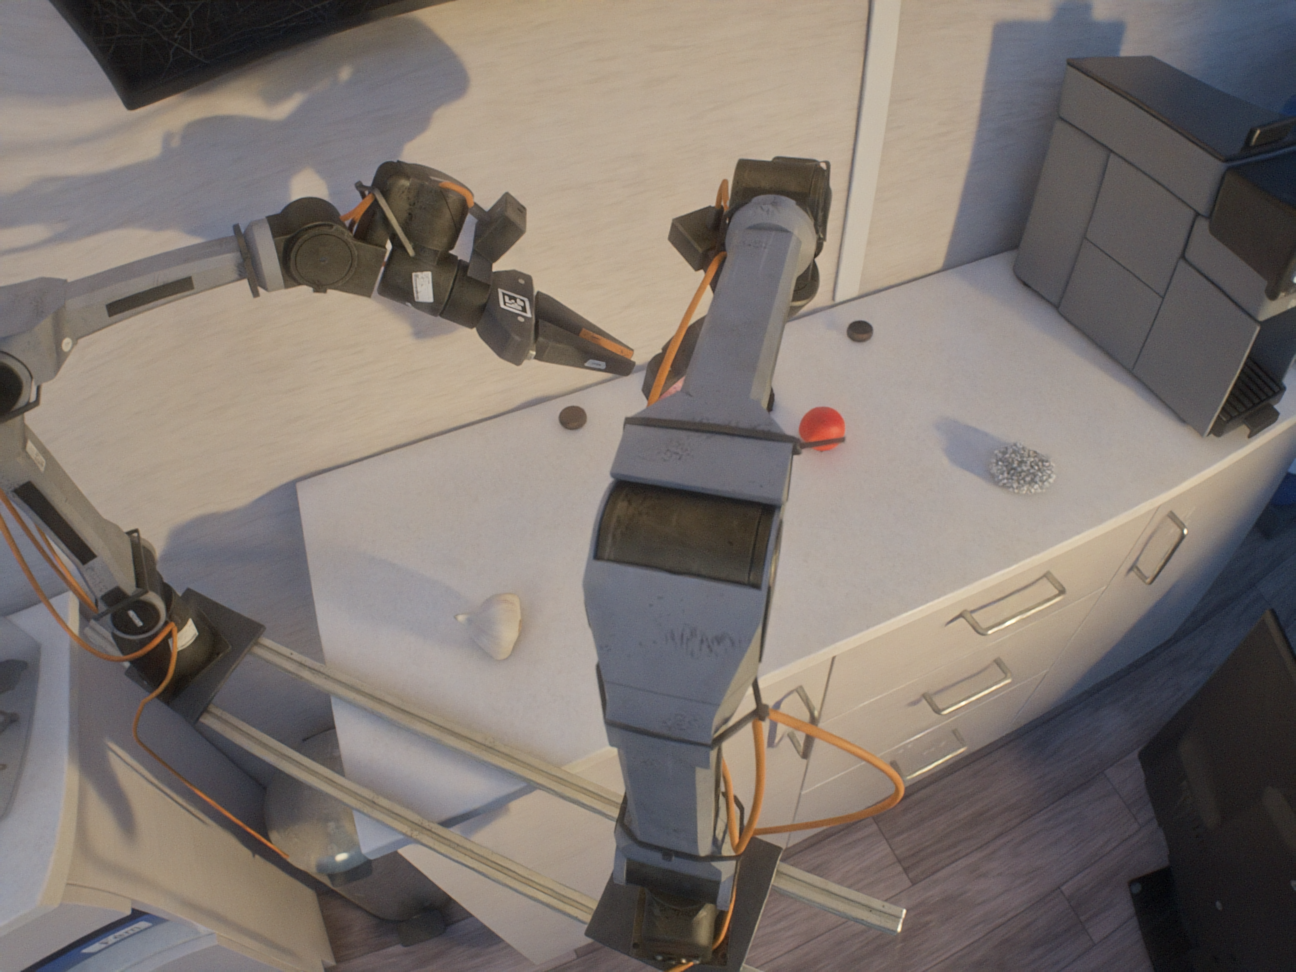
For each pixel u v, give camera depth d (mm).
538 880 643
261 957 1062
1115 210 960
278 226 566
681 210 946
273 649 797
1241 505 1196
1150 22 1014
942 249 1192
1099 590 1117
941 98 987
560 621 828
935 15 891
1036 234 1111
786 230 461
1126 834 1475
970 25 919
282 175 723
